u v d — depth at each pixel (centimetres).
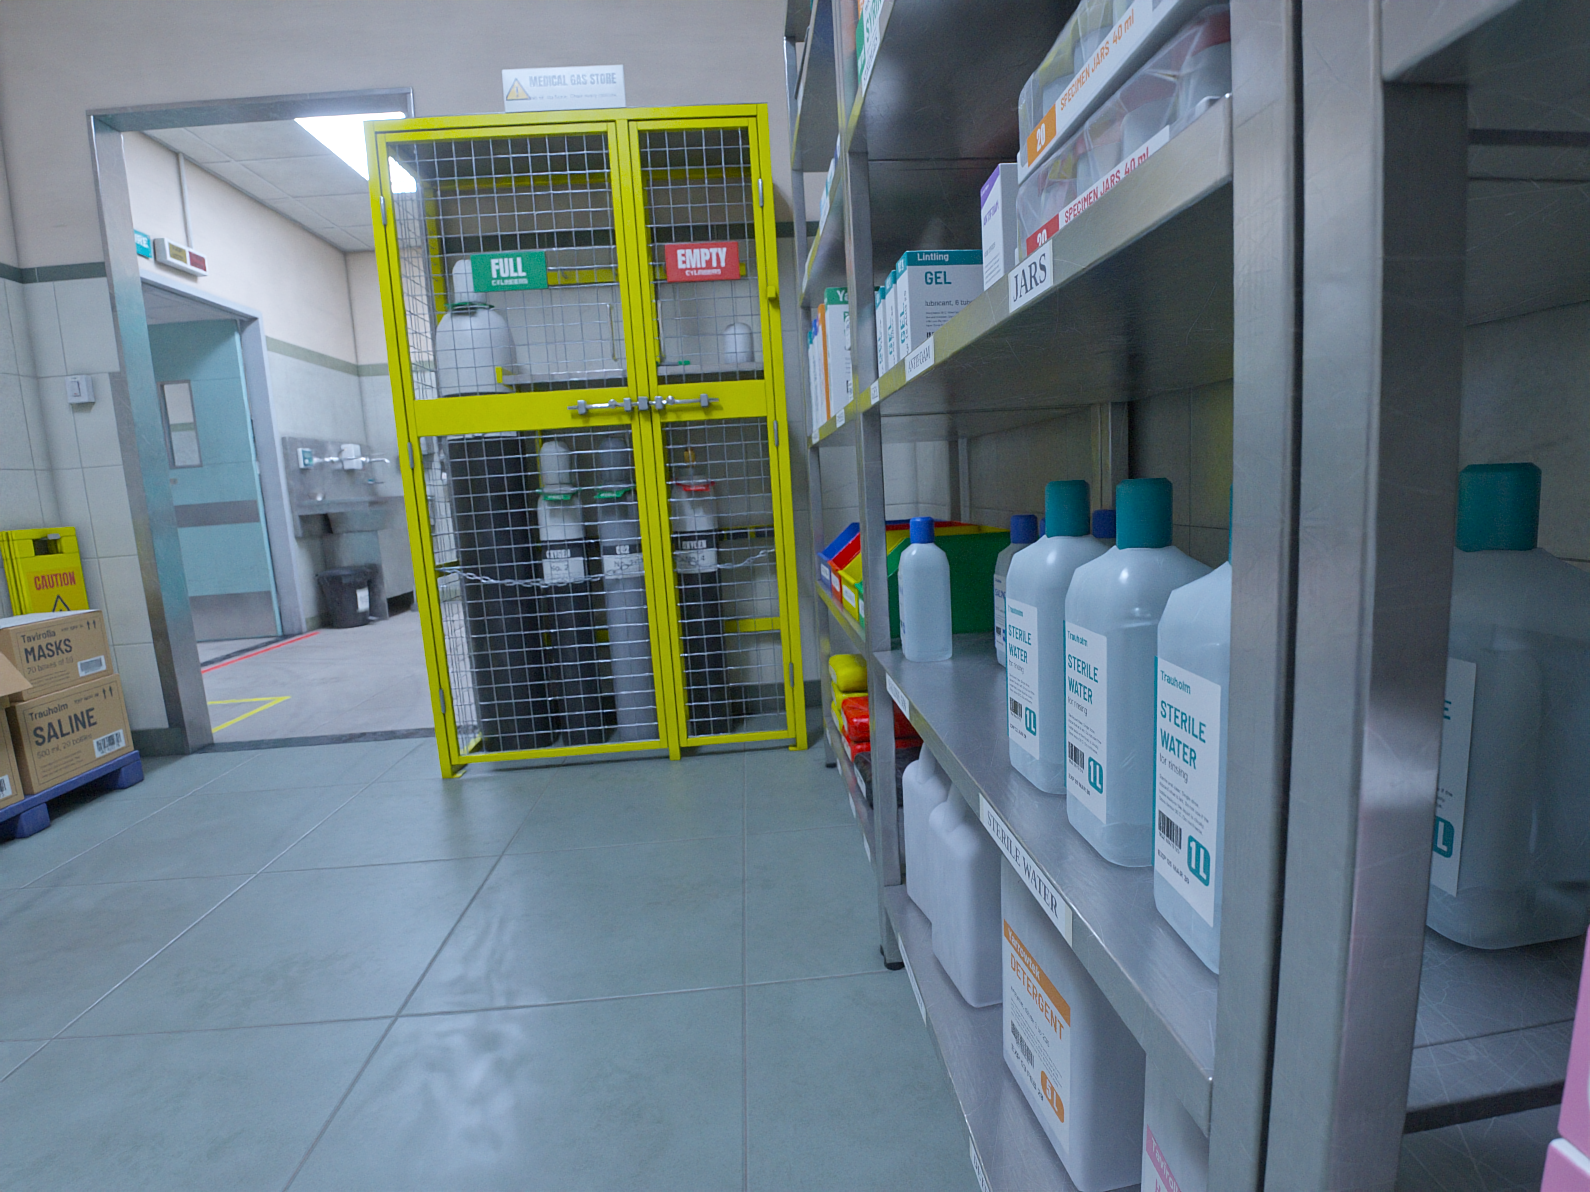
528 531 239.0
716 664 242.2
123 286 240.6
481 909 149.2
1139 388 95.5
